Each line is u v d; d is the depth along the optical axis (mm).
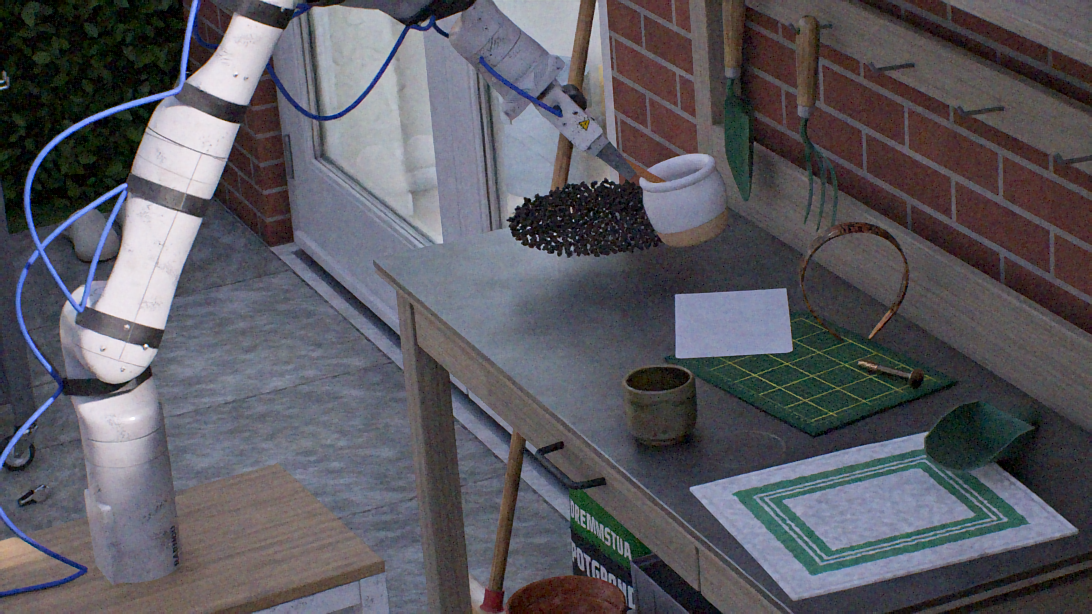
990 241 3599
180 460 5516
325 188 6231
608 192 3988
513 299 3854
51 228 6736
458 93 5358
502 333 3751
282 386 5800
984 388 3487
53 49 6766
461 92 5343
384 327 6035
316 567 3249
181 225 3118
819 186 3846
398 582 4996
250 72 3100
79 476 5484
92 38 6829
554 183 4463
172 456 5535
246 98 3116
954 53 3455
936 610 3030
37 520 5323
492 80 3400
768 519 3204
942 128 3645
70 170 6842
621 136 4572
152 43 6896
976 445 3308
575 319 3776
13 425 5722
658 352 3658
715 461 3357
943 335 3623
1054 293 3488
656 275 3894
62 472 5506
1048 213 3459
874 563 3091
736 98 3928
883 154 3801
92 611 3192
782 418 3444
